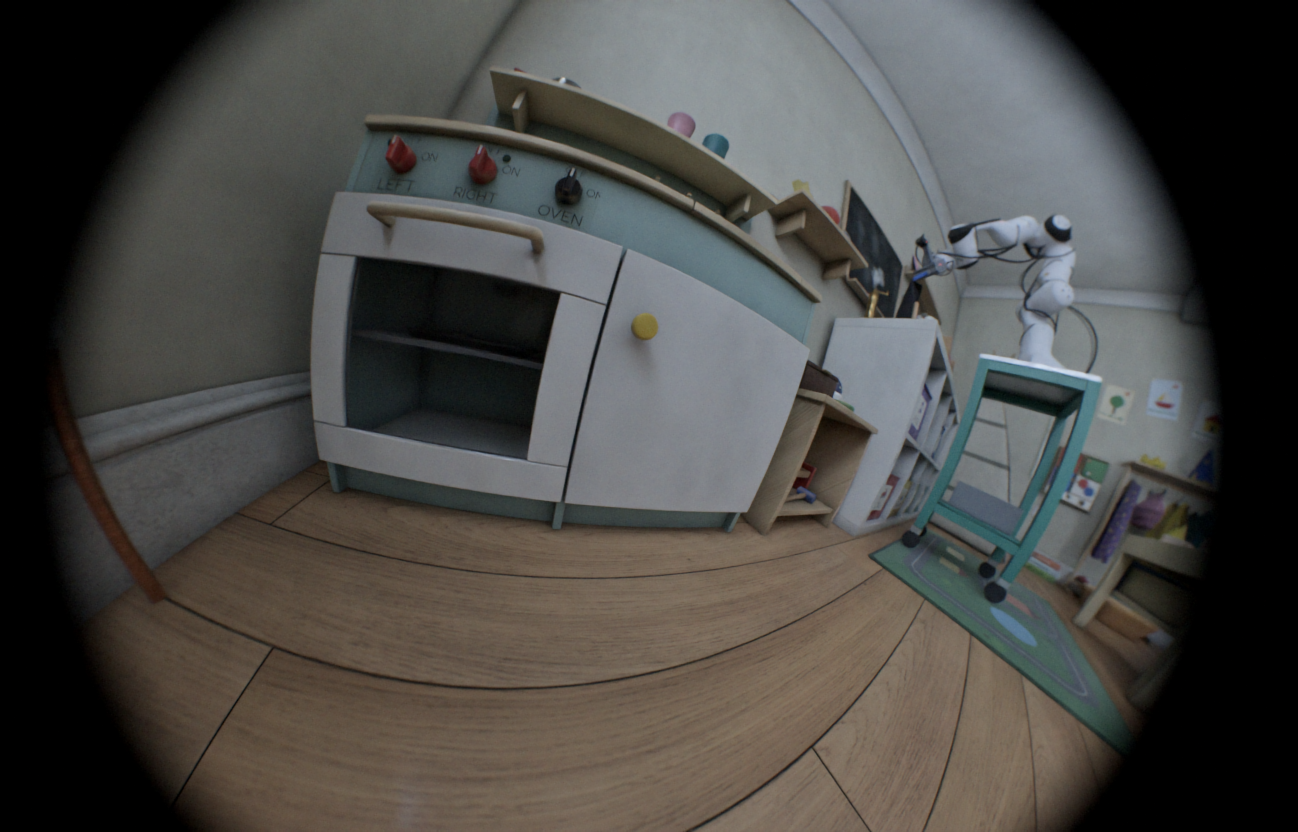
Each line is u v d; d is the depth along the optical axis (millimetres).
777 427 424
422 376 474
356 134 137
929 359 465
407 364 403
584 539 378
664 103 391
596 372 299
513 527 351
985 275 930
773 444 436
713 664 212
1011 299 825
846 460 634
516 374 544
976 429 973
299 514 182
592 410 314
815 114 462
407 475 266
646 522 453
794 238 643
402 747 72
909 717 118
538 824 60
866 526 647
